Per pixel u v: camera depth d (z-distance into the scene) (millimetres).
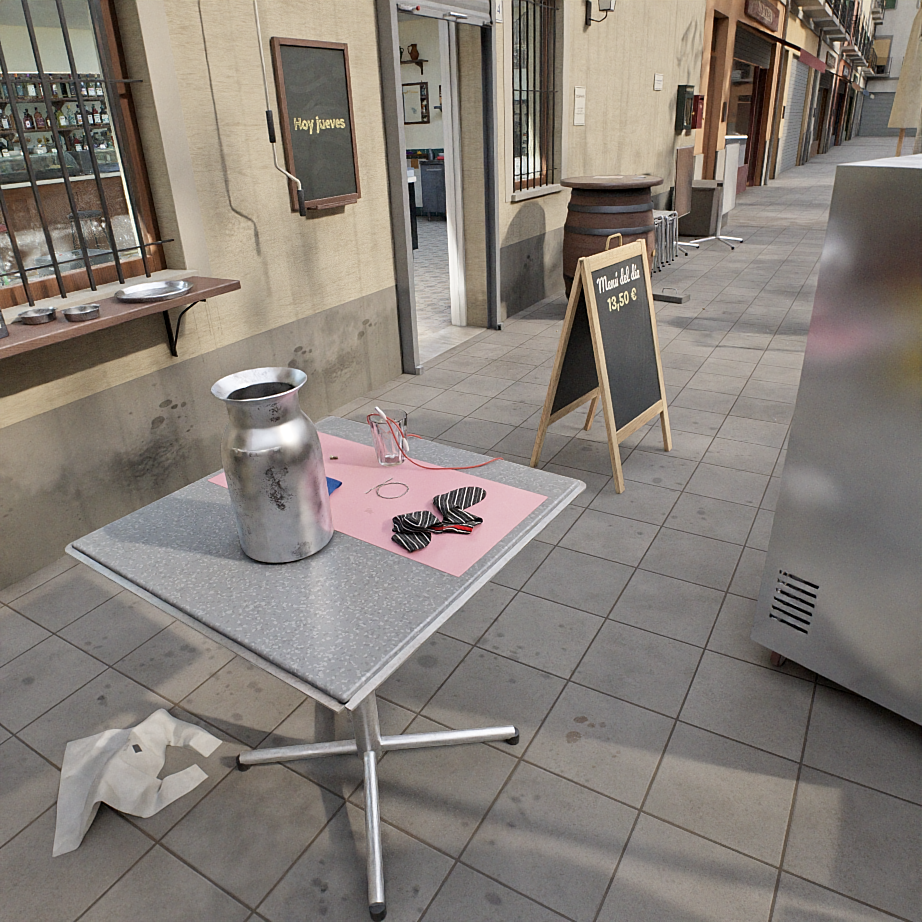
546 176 5533
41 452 2392
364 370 3912
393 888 1379
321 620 1029
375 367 3996
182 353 2832
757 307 5366
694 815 1497
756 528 2529
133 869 1428
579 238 4941
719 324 4969
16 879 1408
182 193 2669
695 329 4874
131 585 1143
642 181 4674
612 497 2780
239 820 1531
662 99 7593
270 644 985
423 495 1360
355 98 3404
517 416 3571
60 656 2043
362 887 1383
